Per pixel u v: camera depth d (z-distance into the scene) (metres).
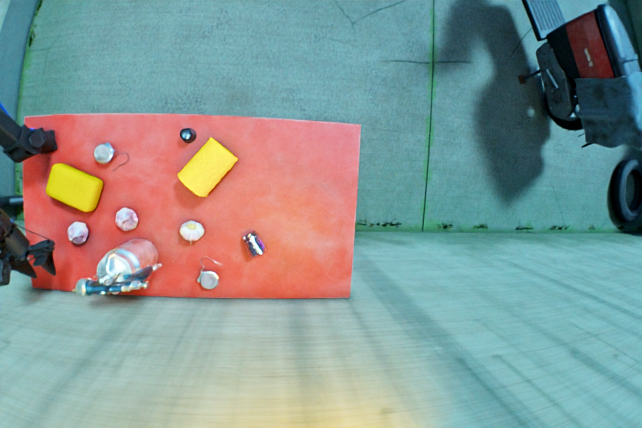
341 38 1.738
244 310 0.732
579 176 2.105
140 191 0.726
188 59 1.636
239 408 0.408
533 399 0.415
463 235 1.889
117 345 0.528
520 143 1.989
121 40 1.564
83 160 0.695
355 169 0.794
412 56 1.809
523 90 1.944
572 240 1.834
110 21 1.536
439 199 1.951
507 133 1.965
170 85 1.641
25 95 1.507
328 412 0.411
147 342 0.553
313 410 0.414
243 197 0.764
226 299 0.789
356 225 1.895
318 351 0.572
